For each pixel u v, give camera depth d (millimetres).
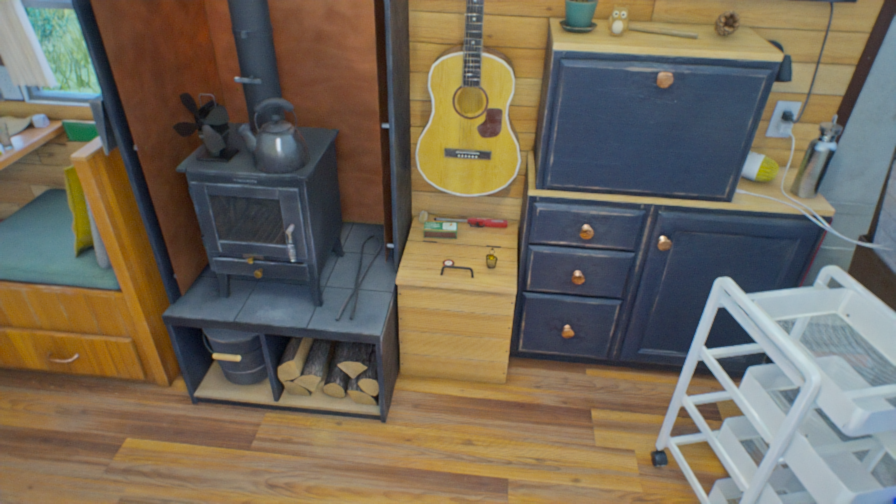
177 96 1653
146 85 1505
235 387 1968
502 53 1740
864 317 1355
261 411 1950
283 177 1515
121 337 1921
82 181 1565
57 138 2125
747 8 1644
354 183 2063
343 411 1908
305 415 1940
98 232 1708
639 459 1828
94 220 1682
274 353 1847
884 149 1832
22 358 2007
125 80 1420
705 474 1789
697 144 1576
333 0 1715
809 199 1719
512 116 1897
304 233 1615
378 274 1930
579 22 1545
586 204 1739
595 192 1713
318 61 1825
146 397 1988
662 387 2078
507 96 1719
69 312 1878
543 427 1922
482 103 1827
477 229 2080
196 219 1813
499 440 1875
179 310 1759
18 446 1816
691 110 1525
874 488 1369
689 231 1735
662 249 1741
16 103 2061
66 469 1754
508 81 1695
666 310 1919
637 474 1784
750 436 1572
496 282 1827
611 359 2085
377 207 2110
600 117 1561
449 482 1747
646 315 1929
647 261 1812
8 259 1831
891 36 1646
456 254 1949
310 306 1788
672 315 1928
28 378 2046
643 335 1984
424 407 1979
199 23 1741
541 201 1749
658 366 2134
